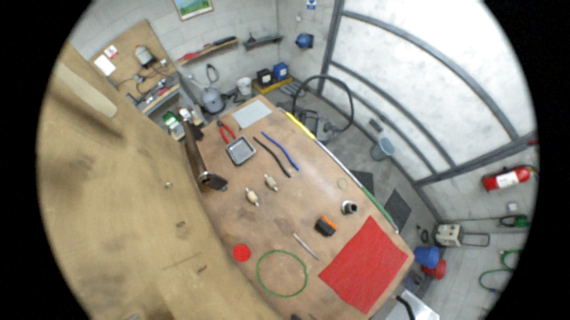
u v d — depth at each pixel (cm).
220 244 35.8
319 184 47.2
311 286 31.1
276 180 48.0
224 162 51.2
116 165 13.7
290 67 200.3
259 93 206.4
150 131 31.9
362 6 57.7
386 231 37.9
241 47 144.4
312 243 38.1
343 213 42.2
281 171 49.5
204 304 13.4
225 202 44.0
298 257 36.0
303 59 164.5
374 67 97.5
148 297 6.5
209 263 24.6
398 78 84.0
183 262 17.8
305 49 146.9
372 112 137.5
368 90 122.8
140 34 45.9
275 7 112.5
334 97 176.2
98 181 8.5
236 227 40.2
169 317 6.6
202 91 150.3
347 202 42.7
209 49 106.2
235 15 98.0
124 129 18.8
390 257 33.0
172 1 43.4
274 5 109.0
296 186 47.0
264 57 184.0
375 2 47.5
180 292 11.7
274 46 175.2
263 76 181.7
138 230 12.8
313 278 32.4
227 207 43.2
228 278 25.6
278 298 29.1
